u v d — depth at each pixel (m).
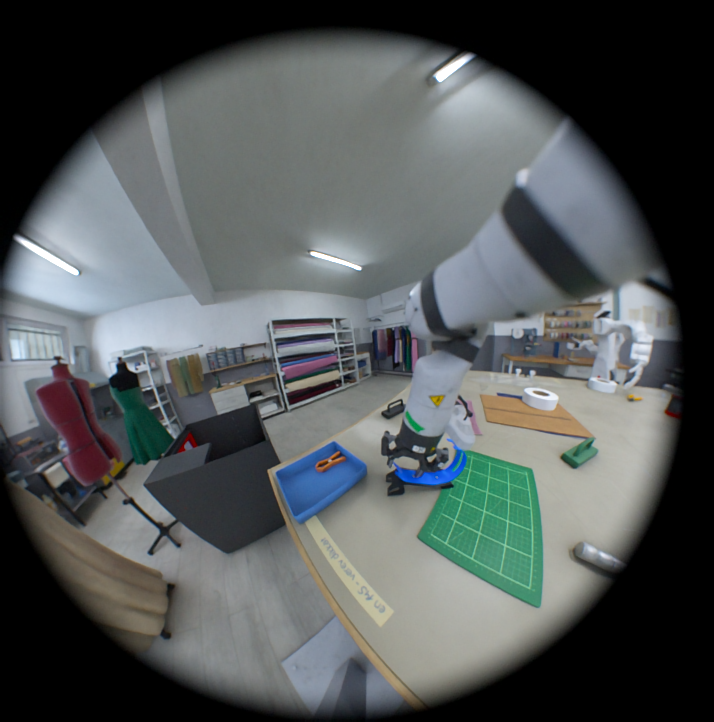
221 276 1.604
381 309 4.018
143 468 0.829
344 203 0.863
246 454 0.535
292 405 2.734
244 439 1.110
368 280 2.954
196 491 0.363
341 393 3.406
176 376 1.595
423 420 0.158
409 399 0.186
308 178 0.553
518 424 0.253
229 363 2.183
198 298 1.579
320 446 0.442
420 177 0.479
